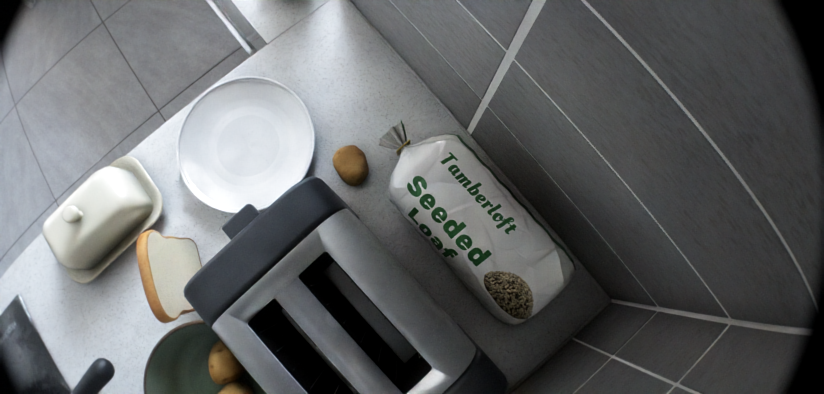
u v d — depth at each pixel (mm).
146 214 502
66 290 500
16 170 1433
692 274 305
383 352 366
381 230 514
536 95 334
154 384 431
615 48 224
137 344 490
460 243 401
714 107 190
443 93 511
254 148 522
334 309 339
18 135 1458
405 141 466
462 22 352
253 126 527
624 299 460
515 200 416
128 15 1539
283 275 323
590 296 501
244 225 357
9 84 1498
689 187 246
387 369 328
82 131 1458
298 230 327
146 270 392
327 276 397
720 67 172
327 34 558
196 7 1540
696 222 262
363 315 391
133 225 497
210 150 522
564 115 321
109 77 1493
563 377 423
